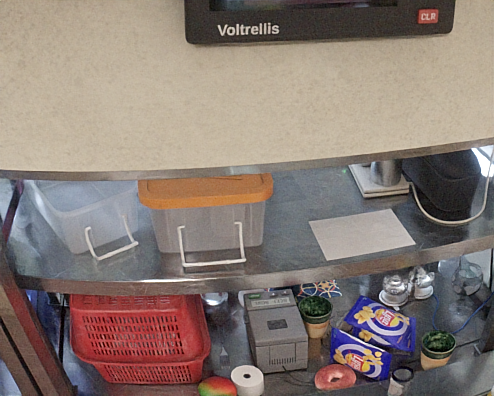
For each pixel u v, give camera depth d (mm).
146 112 596
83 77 566
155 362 920
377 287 1428
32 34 538
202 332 1038
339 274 949
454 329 1257
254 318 1118
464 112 718
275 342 1059
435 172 1114
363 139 684
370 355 1057
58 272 812
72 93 566
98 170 596
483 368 1035
